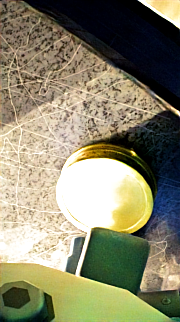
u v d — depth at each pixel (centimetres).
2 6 27.5
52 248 38.9
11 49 29.1
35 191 35.6
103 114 30.4
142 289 39.5
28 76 30.0
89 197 32.0
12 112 31.9
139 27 115.6
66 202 32.8
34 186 35.4
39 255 39.9
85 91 29.7
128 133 30.8
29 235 38.7
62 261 39.6
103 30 95.5
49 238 38.3
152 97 28.9
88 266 11.8
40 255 39.8
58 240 38.2
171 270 37.3
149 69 94.6
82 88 29.7
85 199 32.2
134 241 12.0
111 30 99.4
